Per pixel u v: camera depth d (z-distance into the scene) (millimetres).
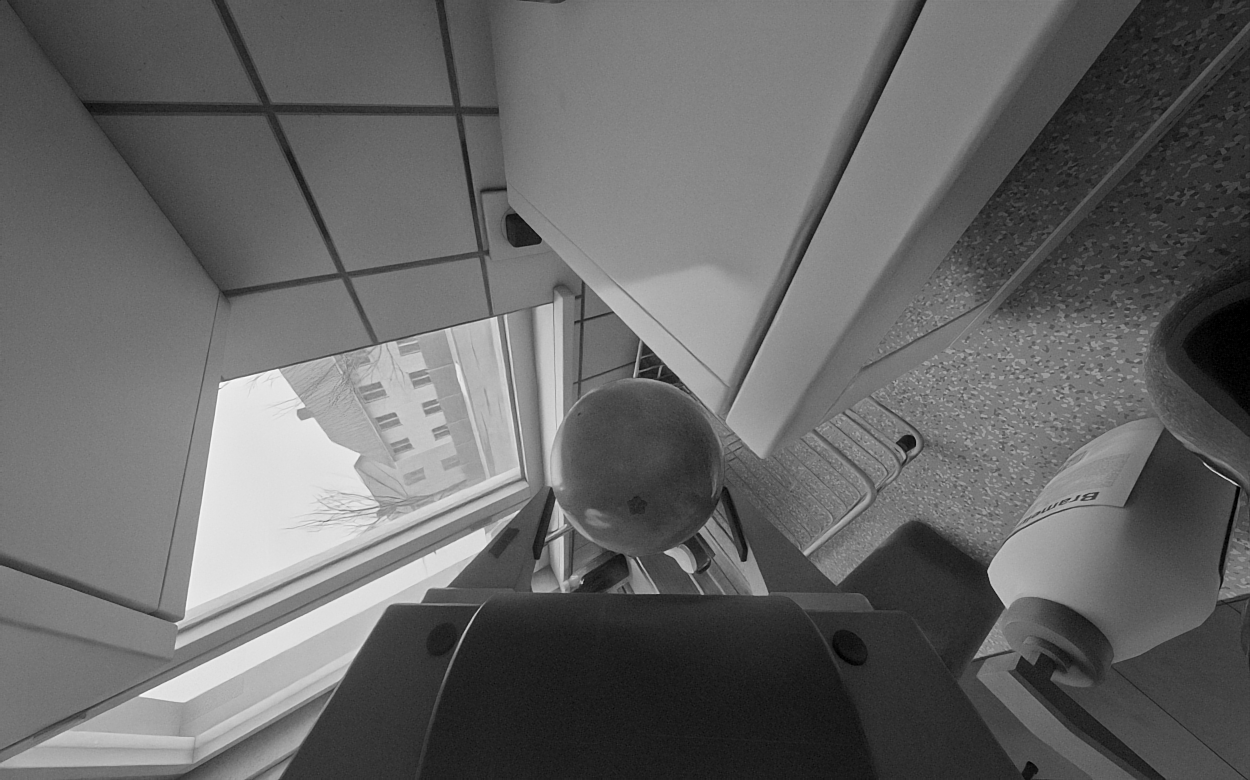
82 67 245
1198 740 888
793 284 140
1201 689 859
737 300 163
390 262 419
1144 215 223
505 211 441
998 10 79
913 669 71
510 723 51
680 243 183
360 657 76
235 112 292
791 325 146
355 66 310
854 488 420
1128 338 241
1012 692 150
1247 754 831
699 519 130
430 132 364
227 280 353
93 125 255
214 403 279
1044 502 224
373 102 329
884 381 222
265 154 314
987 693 1274
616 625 63
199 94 277
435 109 356
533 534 132
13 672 135
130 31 246
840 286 125
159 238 285
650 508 122
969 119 88
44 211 192
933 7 87
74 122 238
